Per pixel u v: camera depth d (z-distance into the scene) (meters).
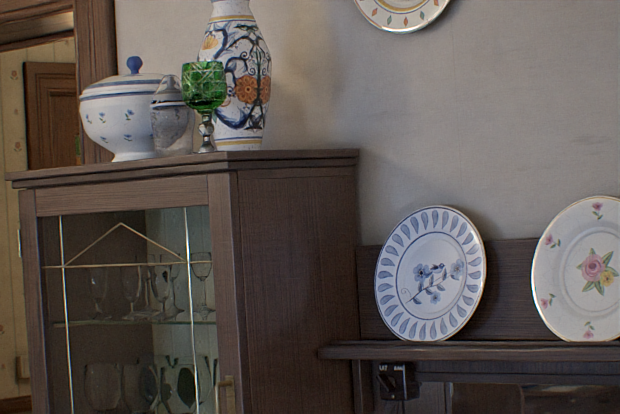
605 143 2.549
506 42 2.665
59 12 3.398
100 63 3.287
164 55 3.192
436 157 2.768
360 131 2.875
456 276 2.686
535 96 2.632
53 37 3.764
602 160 2.554
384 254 2.779
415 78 2.791
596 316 2.488
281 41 2.989
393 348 2.658
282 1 2.984
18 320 6.096
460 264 2.685
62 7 3.370
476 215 2.718
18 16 3.466
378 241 2.858
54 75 6.255
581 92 2.574
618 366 2.500
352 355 2.714
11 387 6.054
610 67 2.537
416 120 2.793
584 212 2.531
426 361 2.746
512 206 2.670
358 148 2.879
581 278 2.525
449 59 2.742
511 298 2.638
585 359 2.416
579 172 2.583
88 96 2.938
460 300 2.658
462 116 2.729
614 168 2.540
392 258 2.768
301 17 2.955
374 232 2.863
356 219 2.889
